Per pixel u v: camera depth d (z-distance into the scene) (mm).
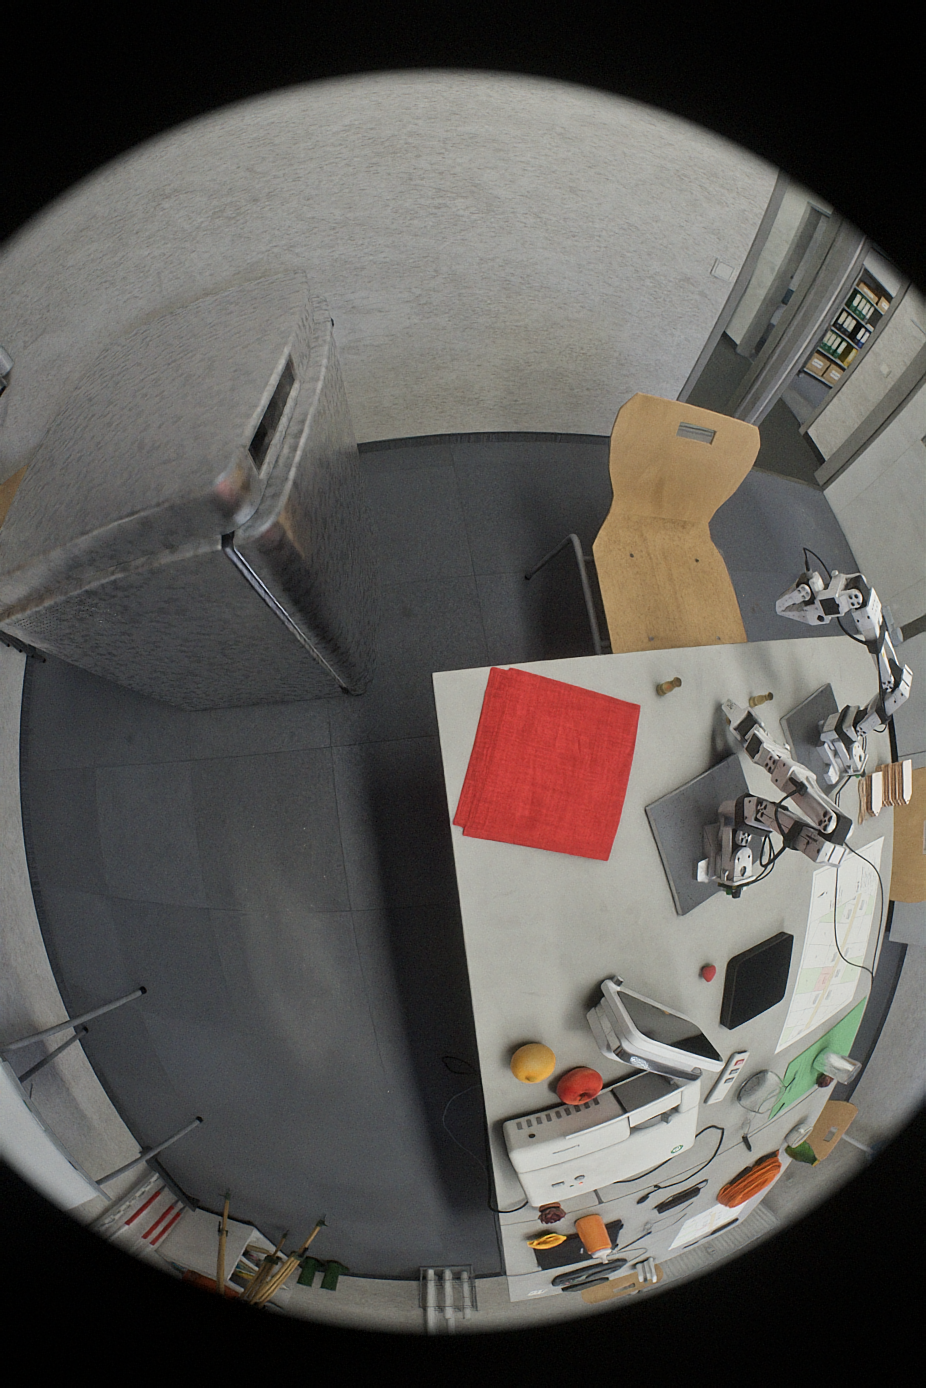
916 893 472
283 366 428
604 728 553
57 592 456
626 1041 359
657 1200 315
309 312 514
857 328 975
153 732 1298
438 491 1477
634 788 541
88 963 1093
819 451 1601
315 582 655
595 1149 321
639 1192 338
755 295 1292
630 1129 344
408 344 1018
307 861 1222
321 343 552
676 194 285
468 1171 923
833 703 549
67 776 1258
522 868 522
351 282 740
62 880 1166
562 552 1426
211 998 1105
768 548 1464
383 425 1388
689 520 902
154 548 446
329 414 593
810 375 2002
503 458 1515
